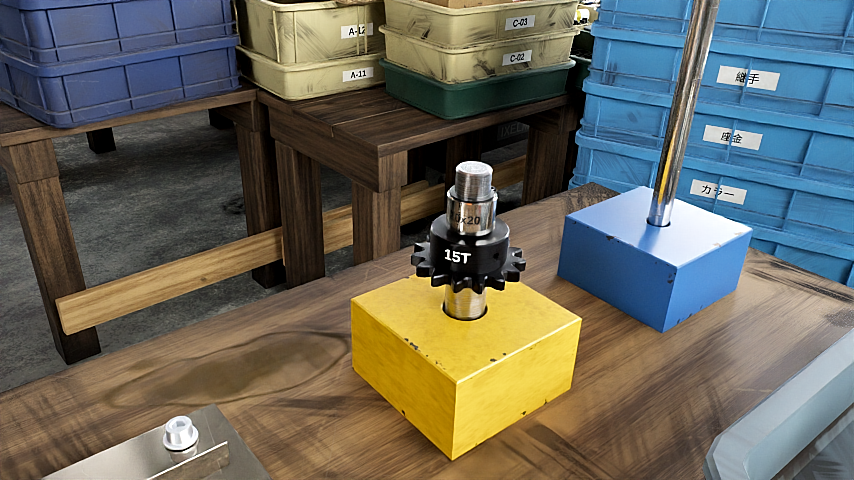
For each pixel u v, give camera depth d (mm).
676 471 396
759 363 486
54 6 1333
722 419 435
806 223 1222
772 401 374
